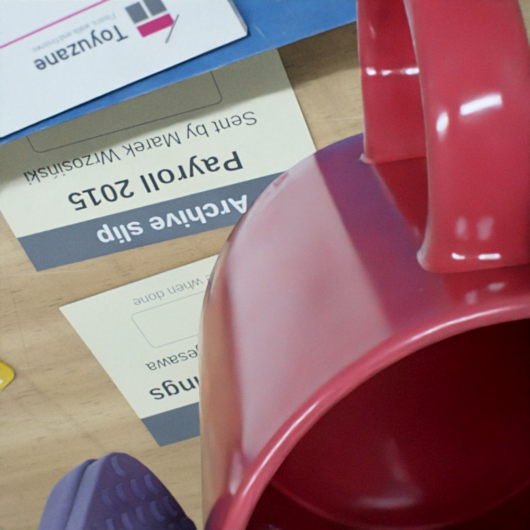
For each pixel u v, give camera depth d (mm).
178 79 491
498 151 162
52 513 177
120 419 719
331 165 234
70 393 710
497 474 262
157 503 187
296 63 571
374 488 262
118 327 676
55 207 630
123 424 721
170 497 192
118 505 179
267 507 250
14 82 493
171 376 695
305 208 220
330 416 258
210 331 228
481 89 162
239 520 161
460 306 156
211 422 197
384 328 159
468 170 163
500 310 154
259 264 216
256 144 597
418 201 198
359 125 588
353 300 173
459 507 264
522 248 166
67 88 492
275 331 186
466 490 263
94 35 477
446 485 262
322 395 157
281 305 191
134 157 608
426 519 265
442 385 257
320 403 157
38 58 485
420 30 166
